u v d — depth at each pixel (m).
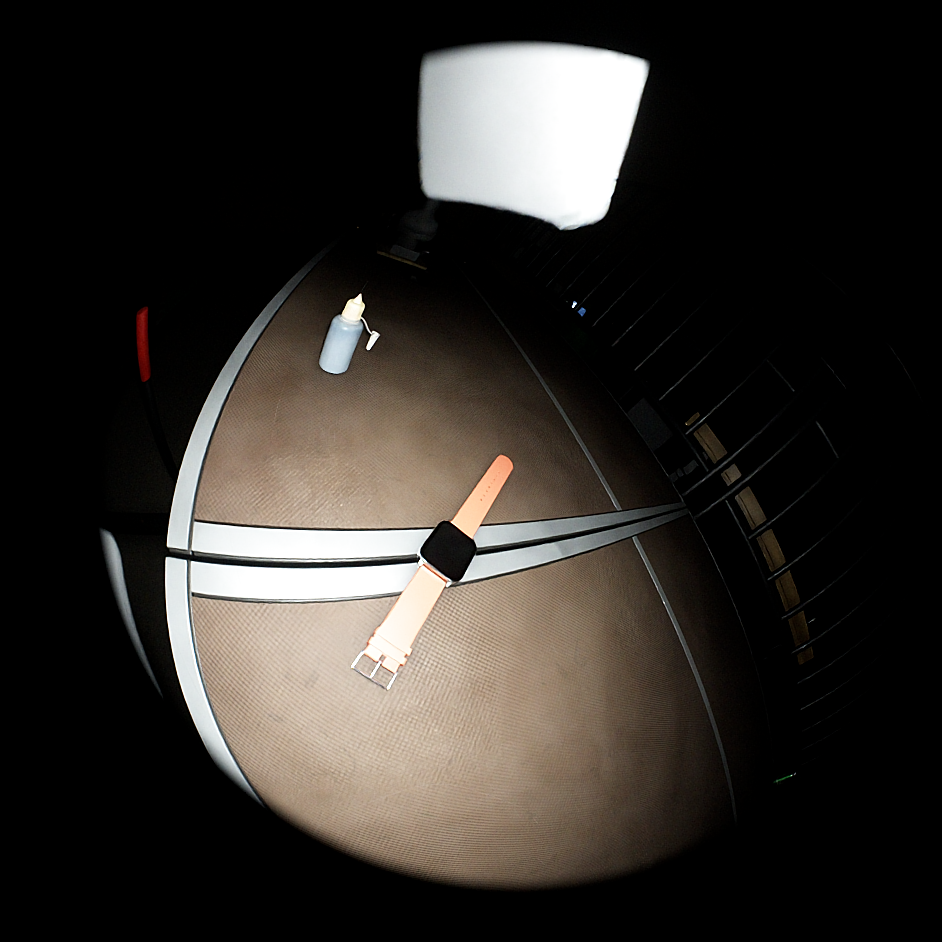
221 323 0.716
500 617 0.177
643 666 0.221
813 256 2.083
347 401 0.203
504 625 0.174
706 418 0.717
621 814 0.073
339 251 0.382
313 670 0.082
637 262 3.600
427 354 0.332
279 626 0.083
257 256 1.143
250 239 1.093
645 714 0.176
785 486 7.865
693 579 0.446
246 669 0.053
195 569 0.058
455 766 0.083
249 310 0.914
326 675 0.085
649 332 5.289
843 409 4.868
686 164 1.708
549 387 0.543
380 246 0.525
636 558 0.347
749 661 0.427
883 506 3.169
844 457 0.357
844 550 4.960
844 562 4.124
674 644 0.277
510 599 0.192
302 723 0.055
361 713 0.081
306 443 0.156
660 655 0.248
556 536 0.275
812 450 6.854
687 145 1.311
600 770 0.113
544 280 3.578
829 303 2.710
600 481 0.419
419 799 0.054
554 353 0.790
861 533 4.287
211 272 0.653
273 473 0.127
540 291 3.739
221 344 0.697
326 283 0.283
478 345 0.457
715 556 3.877
